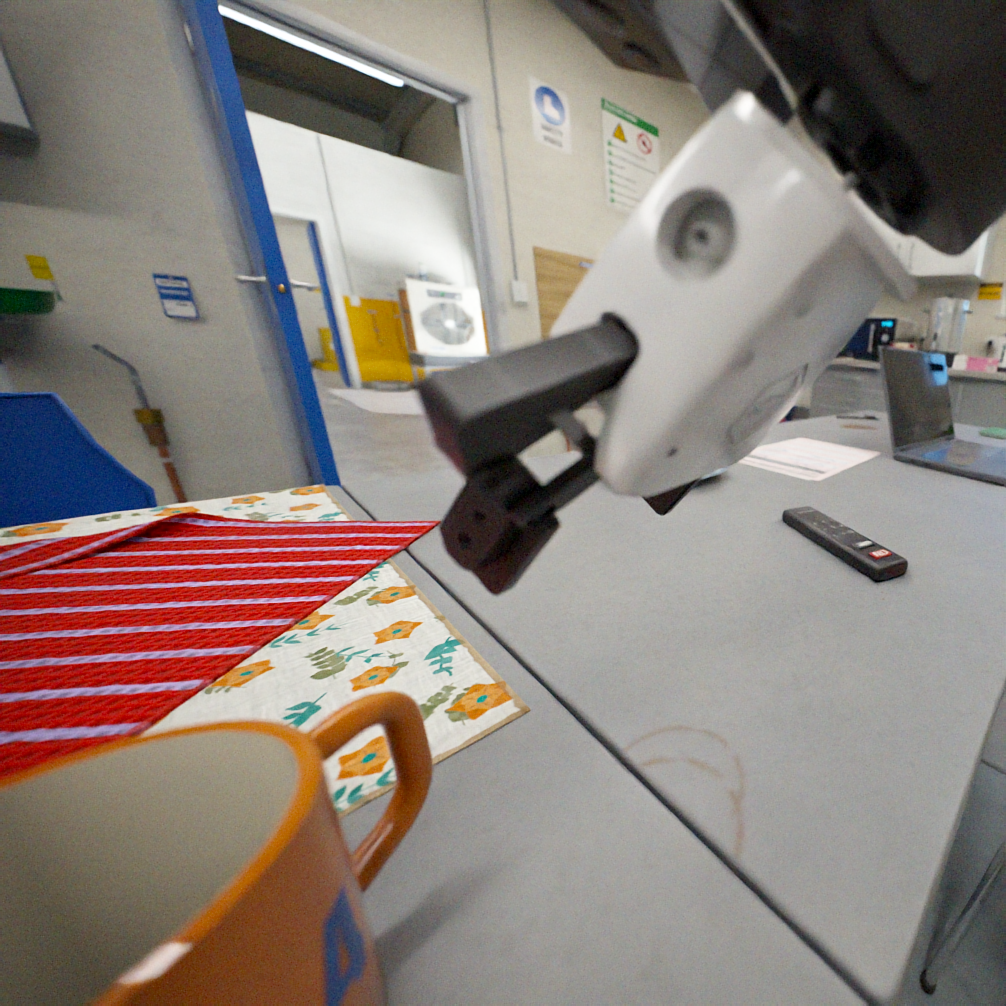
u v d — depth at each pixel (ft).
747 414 0.478
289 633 0.923
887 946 0.507
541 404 0.319
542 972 0.465
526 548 0.445
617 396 0.366
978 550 1.617
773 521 1.740
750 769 0.707
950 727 0.819
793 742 0.762
